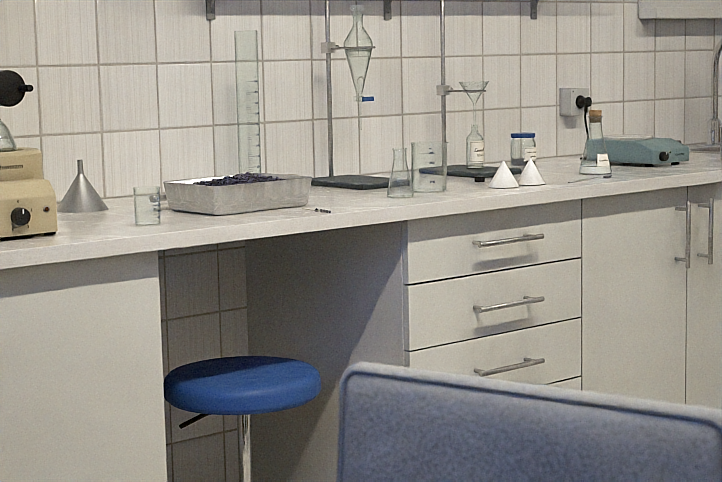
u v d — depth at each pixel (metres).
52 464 2.473
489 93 3.921
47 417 2.458
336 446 3.226
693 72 4.497
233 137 3.383
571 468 1.297
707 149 4.347
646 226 3.467
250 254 3.415
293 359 3.039
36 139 3.054
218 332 3.405
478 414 1.360
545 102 4.070
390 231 3.002
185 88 3.284
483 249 3.111
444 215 3.025
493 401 1.353
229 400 2.783
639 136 3.799
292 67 3.477
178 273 3.317
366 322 3.096
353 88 3.608
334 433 3.227
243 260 3.434
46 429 2.459
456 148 3.859
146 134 3.228
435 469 1.385
